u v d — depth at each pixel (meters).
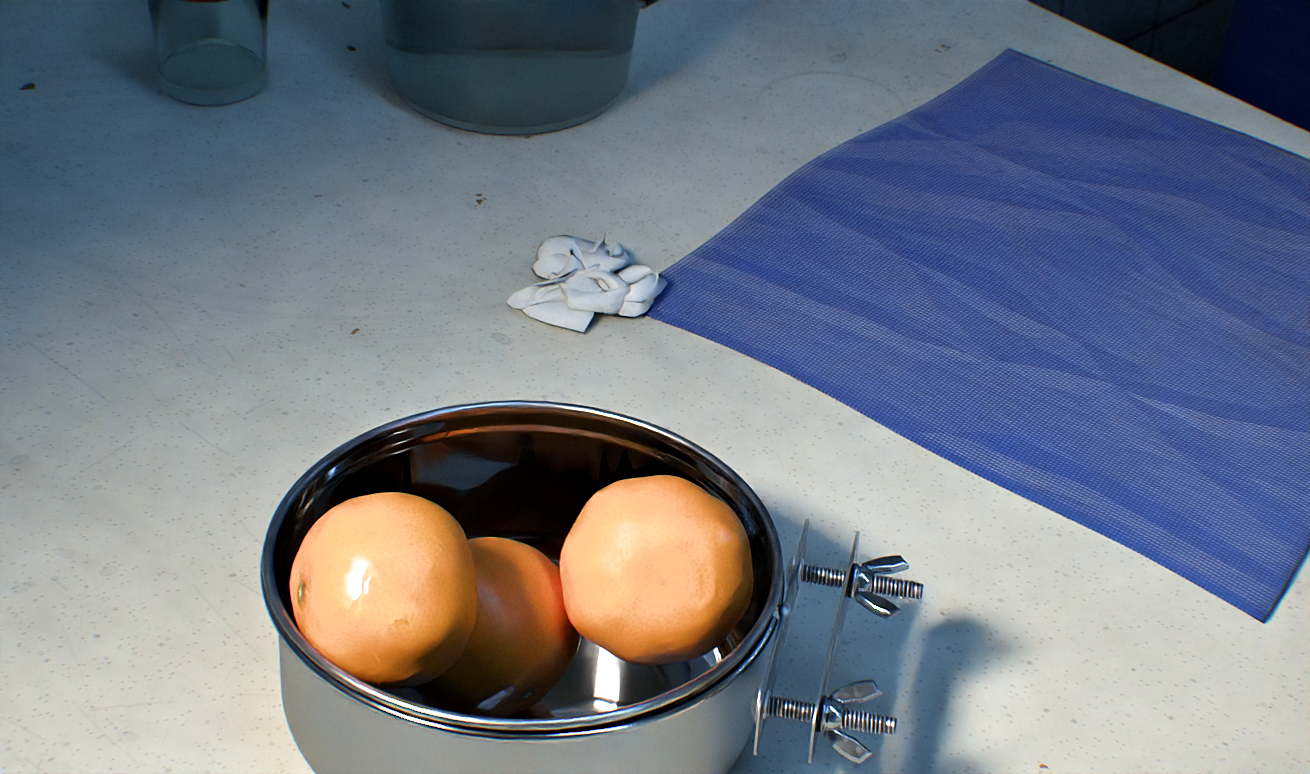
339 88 1.208
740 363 1.051
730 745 0.843
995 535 0.972
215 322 1.058
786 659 0.913
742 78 1.231
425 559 0.798
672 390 1.035
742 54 1.249
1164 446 1.018
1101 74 1.248
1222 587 0.952
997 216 1.144
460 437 0.910
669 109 1.206
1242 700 0.907
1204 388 1.049
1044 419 1.028
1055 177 1.171
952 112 1.211
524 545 0.870
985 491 0.992
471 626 0.812
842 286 1.096
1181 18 2.595
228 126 1.177
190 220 1.116
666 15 1.276
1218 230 1.142
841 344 1.062
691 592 0.835
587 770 0.803
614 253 1.091
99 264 1.087
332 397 1.021
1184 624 0.937
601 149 1.175
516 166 1.161
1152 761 0.881
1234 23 2.201
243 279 1.083
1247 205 1.160
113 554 0.942
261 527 0.958
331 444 0.998
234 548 0.948
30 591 0.925
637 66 1.236
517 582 0.850
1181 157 1.189
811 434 1.016
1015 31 1.278
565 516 0.933
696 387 1.037
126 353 1.039
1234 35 2.202
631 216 1.133
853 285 1.097
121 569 0.936
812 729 0.805
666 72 1.232
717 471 0.888
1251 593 0.949
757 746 0.815
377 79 1.216
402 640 0.795
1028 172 1.174
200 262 1.091
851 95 1.223
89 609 0.918
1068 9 2.447
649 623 0.836
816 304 1.084
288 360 1.039
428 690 0.856
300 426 1.006
